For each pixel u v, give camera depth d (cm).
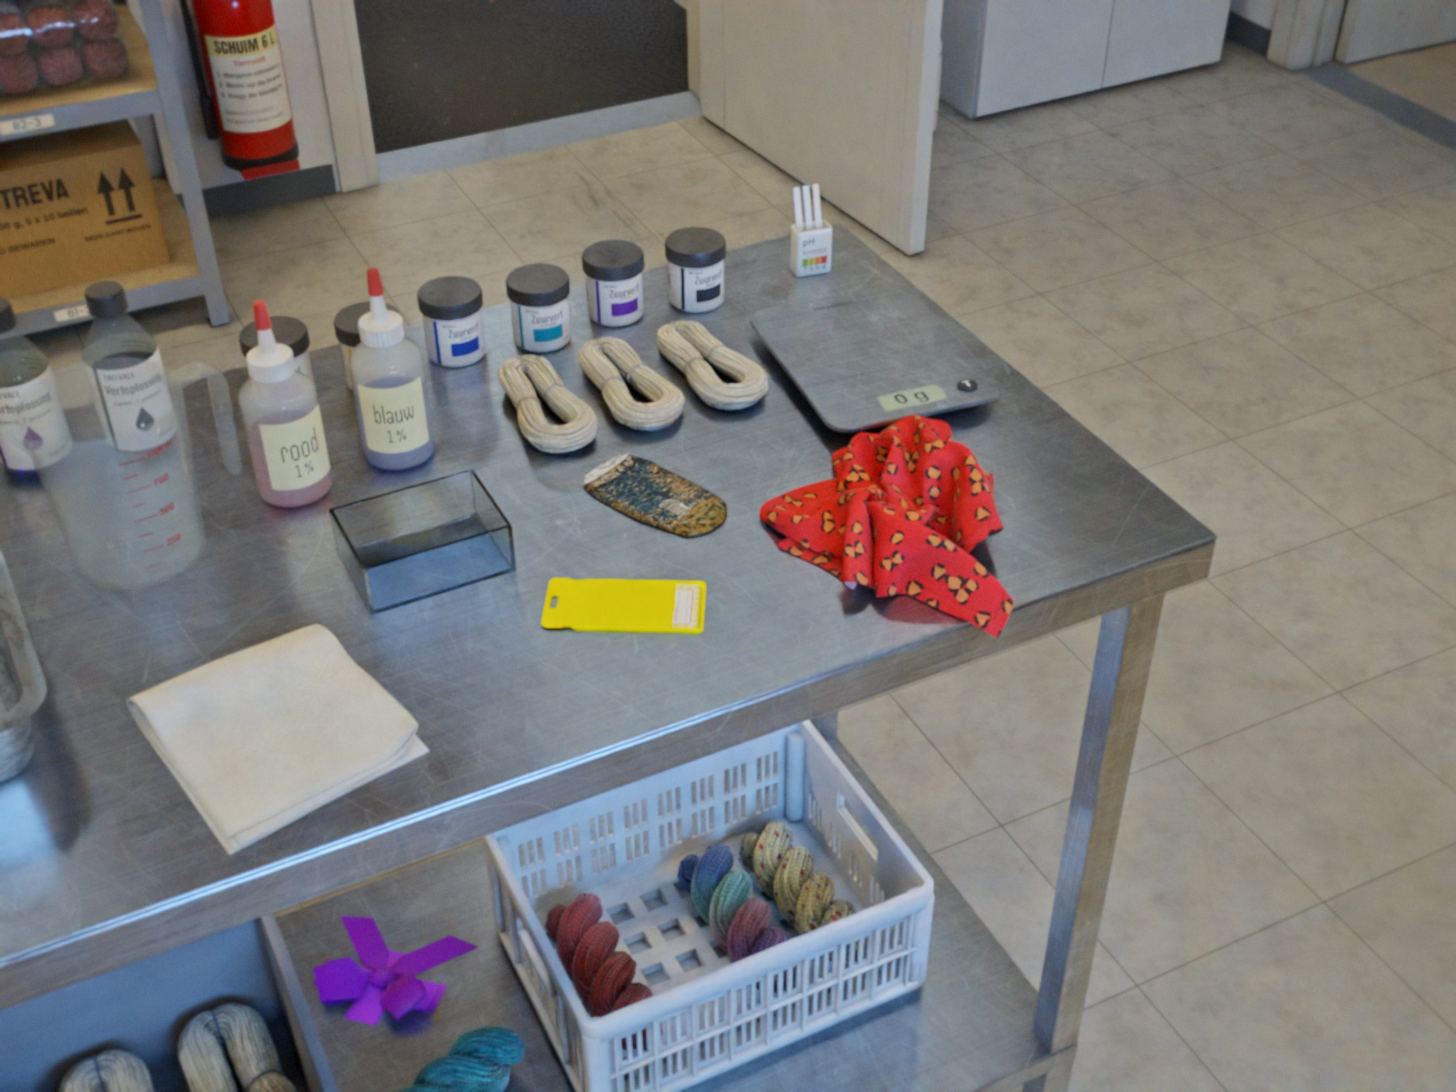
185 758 117.3
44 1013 169.1
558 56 452.3
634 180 393.2
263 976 180.2
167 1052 179.9
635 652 126.5
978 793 238.4
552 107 426.1
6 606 121.0
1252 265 359.0
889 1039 182.4
